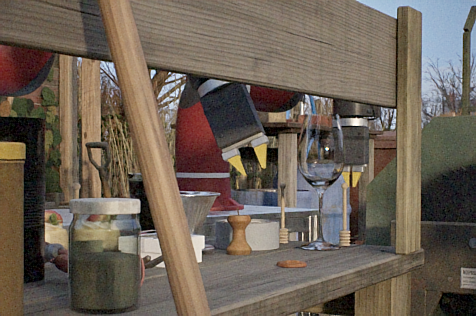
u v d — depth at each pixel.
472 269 1.798
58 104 4.774
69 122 4.792
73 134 4.823
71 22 0.688
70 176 4.805
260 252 1.406
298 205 4.646
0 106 4.348
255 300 0.944
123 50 0.643
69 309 0.866
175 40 0.821
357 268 1.217
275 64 1.008
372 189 1.989
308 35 1.088
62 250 1.159
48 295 0.954
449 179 1.878
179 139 2.145
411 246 1.396
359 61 1.245
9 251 0.710
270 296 0.975
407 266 1.409
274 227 1.458
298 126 4.373
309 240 2.177
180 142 2.145
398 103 1.383
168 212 0.627
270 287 1.022
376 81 1.309
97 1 0.658
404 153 1.379
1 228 0.700
